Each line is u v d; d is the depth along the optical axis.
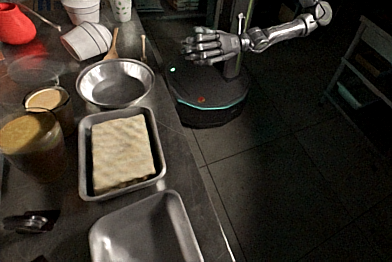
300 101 2.176
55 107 0.536
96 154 0.546
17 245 0.446
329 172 1.730
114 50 0.831
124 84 0.755
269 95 2.139
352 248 1.409
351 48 1.802
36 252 0.445
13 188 0.505
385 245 1.464
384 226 1.545
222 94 1.669
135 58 0.847
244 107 1.975
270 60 2.504
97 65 0.734
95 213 0.507
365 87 2.255
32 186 0.515
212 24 2.729
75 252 0.457
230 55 0.838
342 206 1.574
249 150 1.707
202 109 1.571
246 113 1.936
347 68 2.730
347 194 1.642
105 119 0.625
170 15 2.394
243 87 1.764
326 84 2.437
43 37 0.818
